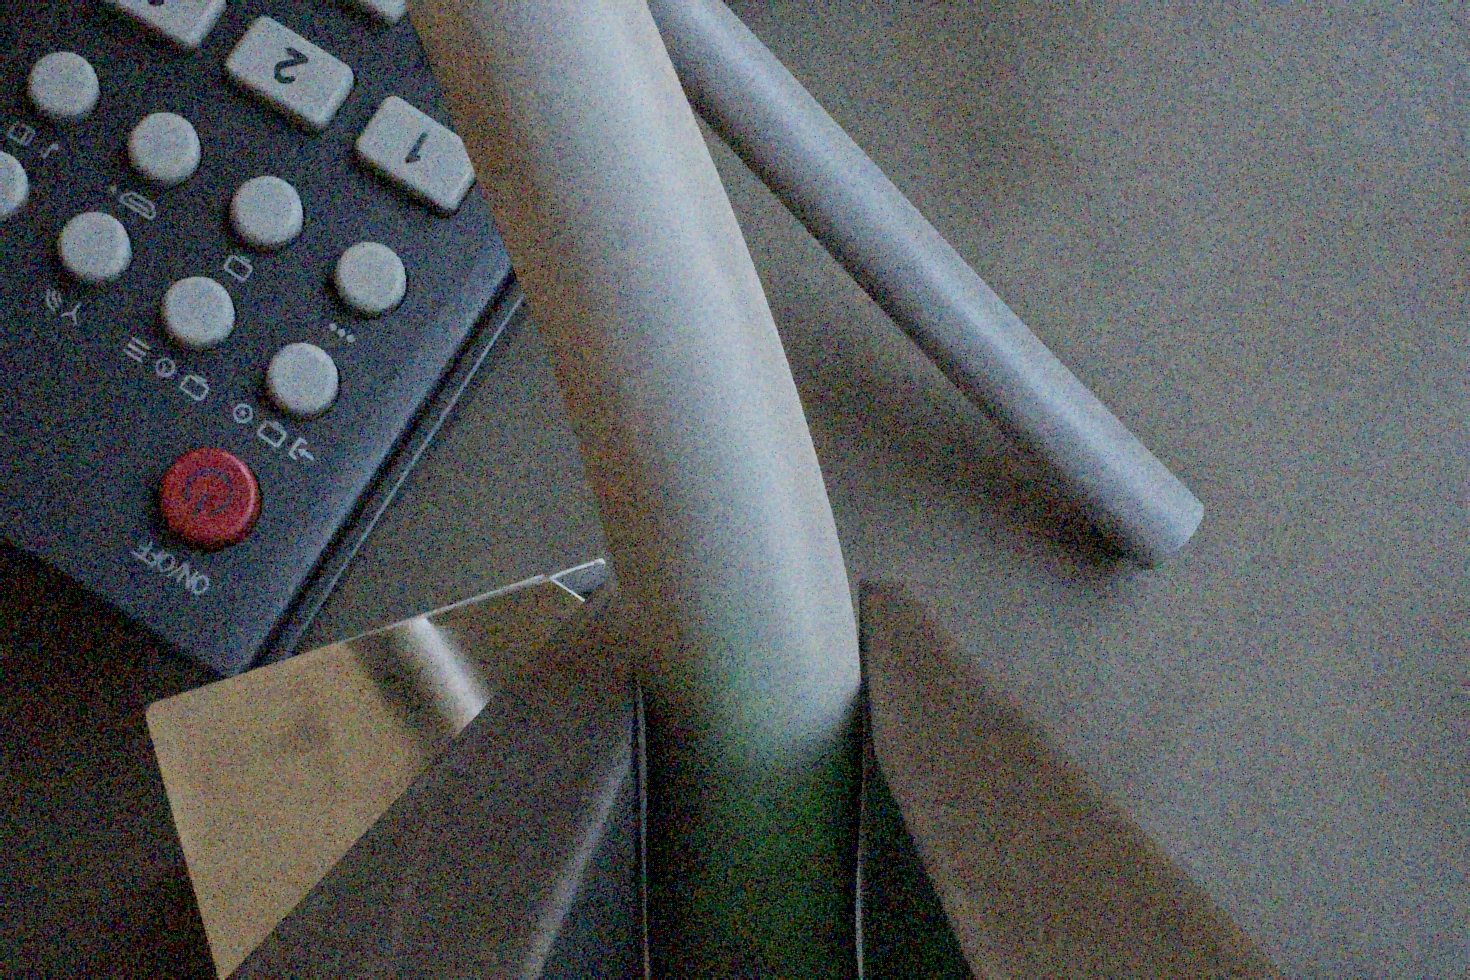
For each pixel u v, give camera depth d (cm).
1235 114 30.0
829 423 29.1
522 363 29.0
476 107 11.4
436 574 28.5
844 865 11.9
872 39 29.9
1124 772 28.6
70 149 26.9
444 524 28.6
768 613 11.2
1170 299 29.6
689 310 11.2
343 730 22.0
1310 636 29.0
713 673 11.3
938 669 11.7
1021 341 27.8
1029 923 9.9
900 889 10.7
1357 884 28.5
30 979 27.5
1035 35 30.1
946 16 30.0
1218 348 29.5
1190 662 28.8
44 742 28.0
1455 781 28.8
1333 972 28.3
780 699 11.3
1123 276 29.6
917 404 29.2
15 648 28.1
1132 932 9.8
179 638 26.1
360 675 22.1
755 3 29.9
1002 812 10.6
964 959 9.7
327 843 21.8
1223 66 30.1
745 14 29.9
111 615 26.4
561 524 28.7
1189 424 29.3
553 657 11.8
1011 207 29.7
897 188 29.6
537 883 10.2
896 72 29.9
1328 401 29.5
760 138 27.0
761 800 11.5
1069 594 28.9
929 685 11.5
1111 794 28.5
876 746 11.1
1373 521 29.2
